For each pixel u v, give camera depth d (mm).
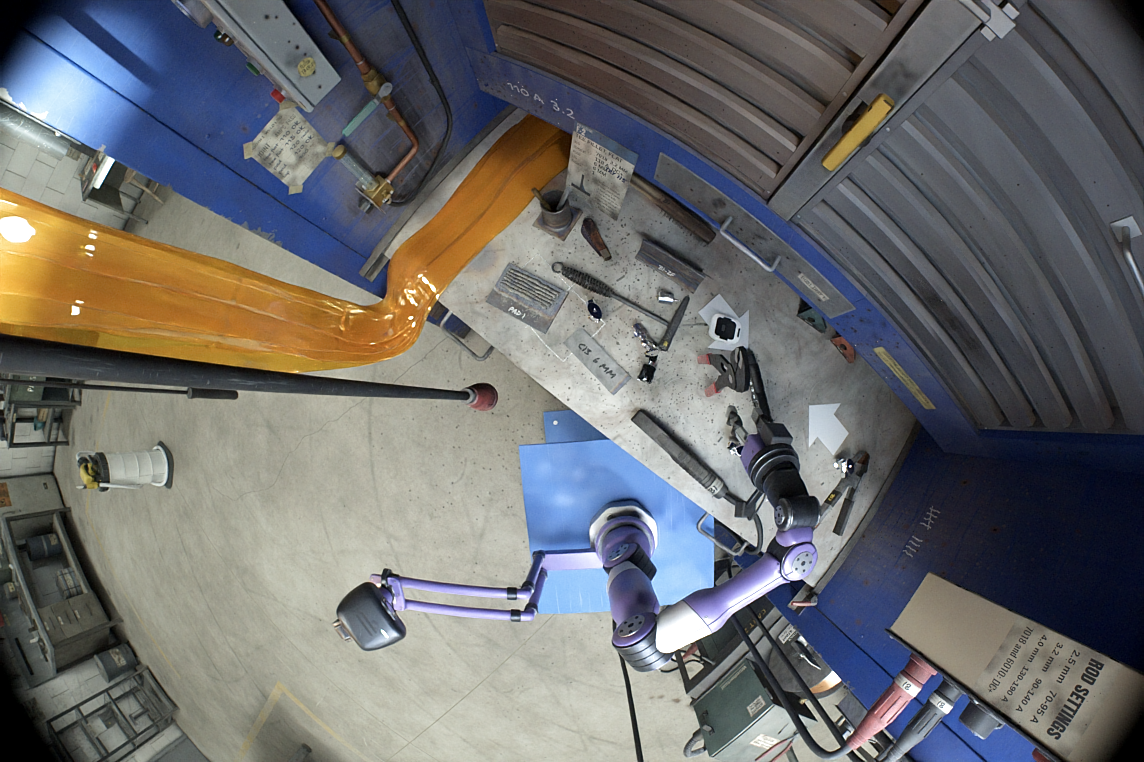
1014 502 374
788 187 457
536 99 651
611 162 688
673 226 829
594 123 623
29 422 1395
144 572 1663
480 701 1566
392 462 1705
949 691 234
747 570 367
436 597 1636
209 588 1649
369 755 1511
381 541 1669
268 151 413
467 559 1653
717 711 841
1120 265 124
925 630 249
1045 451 328
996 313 308
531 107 690
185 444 1753
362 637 346
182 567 1666
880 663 430
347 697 1568
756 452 445
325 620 1626
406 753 1517
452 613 514
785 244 565
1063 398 288
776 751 681
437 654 1602
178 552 1678
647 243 769
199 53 213
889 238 393
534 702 1562
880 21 179
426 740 1532
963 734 204
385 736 1533
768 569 350
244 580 1654
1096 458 229
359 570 1655
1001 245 244
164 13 143
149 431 1776
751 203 545
